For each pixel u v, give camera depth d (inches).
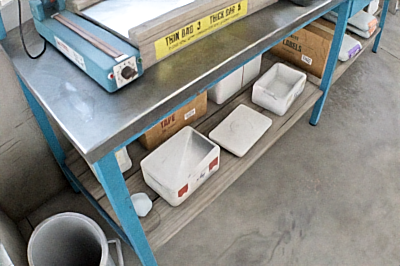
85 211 53.29
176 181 40.60
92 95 22.88
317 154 61.65
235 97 58.80
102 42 23.07
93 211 53.35
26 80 24.64
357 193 54.90
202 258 47.76
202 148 44.28
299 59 63.67
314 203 54.03
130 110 21.71
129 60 22.03
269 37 28.75
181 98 23.73
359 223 50.50
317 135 65.12
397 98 73.90
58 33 25.09
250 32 28.79
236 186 57.01
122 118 21.19
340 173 58.27
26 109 41.77
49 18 27.53
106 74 21.28
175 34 25.17
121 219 29.24
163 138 50.89
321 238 49.22
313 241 48.96
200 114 54.58
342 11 46.62
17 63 26.63
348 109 70.63
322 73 61.65
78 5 27.19
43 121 41.95
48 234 34.72
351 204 53.37
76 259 41.09
